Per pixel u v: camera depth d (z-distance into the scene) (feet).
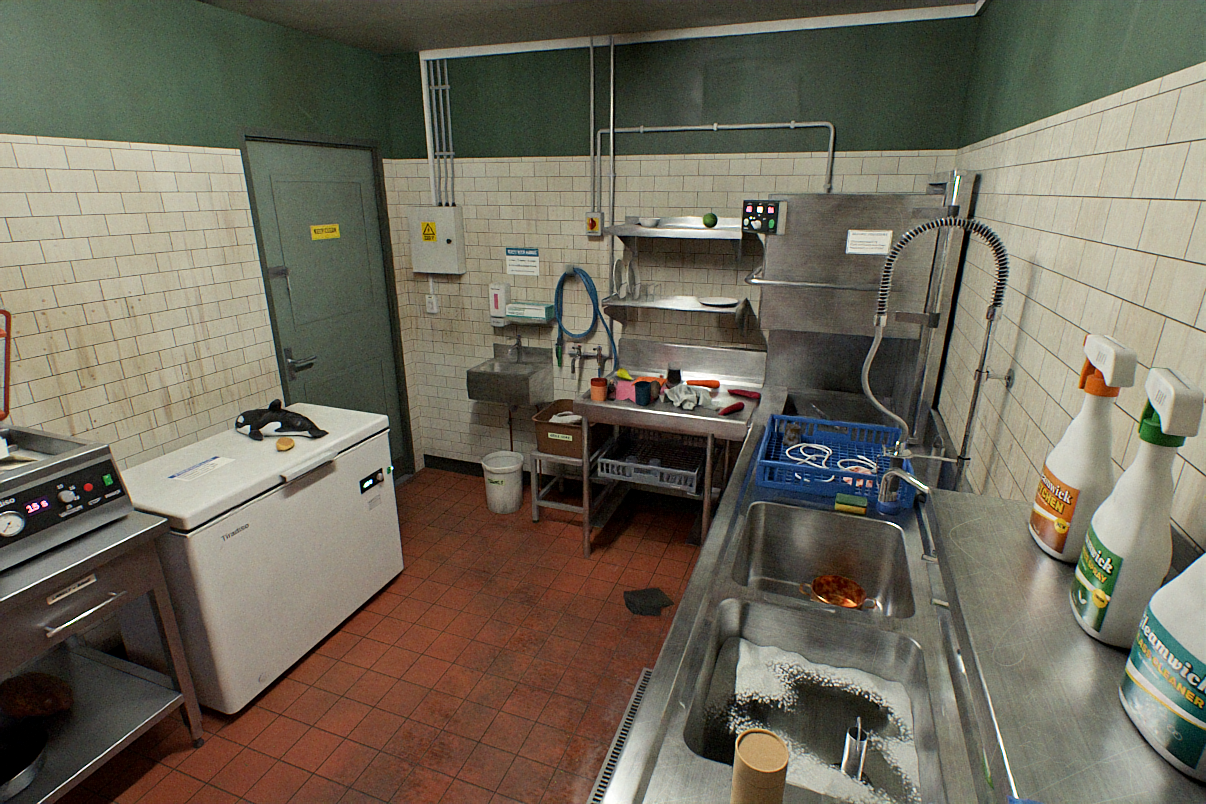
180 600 6.960
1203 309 2.544
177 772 6.806
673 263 10.844
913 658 4.698
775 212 7.642
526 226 11.587
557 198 11.211
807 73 9.269
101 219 7.459
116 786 6.646
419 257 12.236
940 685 4.261
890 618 4.926
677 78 9.909
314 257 10.724
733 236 9.252
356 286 11.748
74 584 5.599
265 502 7.423
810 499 6.813
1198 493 2.428
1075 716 1.796
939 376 8.102
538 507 12.474
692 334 11.118
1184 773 1.611
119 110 7.505
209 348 8.958
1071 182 4.212
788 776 4.091
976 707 1.947
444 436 13.809
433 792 6.584
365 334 12.128
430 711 7.604
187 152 8.334
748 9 8.583
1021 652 2.044
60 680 6.713
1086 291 3.740
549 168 11.091
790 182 9.804
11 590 5.151
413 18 9.054
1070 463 2.480
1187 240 2.723
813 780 4.055
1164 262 2.891
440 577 10.225
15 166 6.630
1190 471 2.497
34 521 5.540
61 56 6.899
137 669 7.139
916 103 8.917
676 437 11.850
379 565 9.577
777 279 7.999
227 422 9.371
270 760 6.950
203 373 8.916
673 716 4.009
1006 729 1.752
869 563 6.537
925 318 7.587
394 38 10.260
